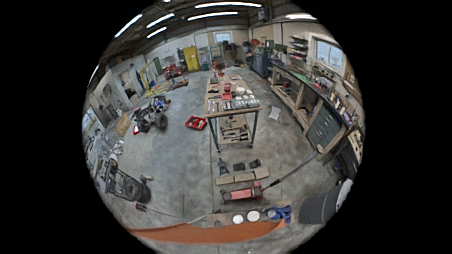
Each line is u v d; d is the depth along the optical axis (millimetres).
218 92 1296
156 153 1671
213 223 544
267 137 1662
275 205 580
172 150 1696
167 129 2110
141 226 585
